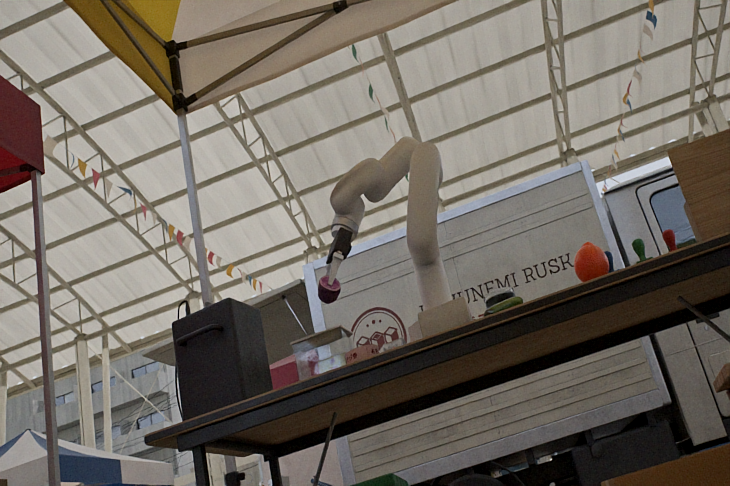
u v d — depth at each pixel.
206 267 2.633
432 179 1.801
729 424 3.736
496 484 3.937
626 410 3.862
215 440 1.707
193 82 2.913
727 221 1.618
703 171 1.662
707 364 3.838
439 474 4.019
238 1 2.891
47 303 2.774
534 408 3.992
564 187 4.293
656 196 4.589
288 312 4.984
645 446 3.824
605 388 3.922
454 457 4.024
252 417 1.686
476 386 2.124
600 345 2.066
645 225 4.168
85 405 16.702
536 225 4.270
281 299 4.723
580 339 2.024
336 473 7.411
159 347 4.740
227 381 1.809
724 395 3.776
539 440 3.933
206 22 2.936
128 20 2.652
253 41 2.894
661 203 4.741
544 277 4.176
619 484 1.600
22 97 2.973
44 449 9.234
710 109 14.916
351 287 4.466
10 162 3.047
